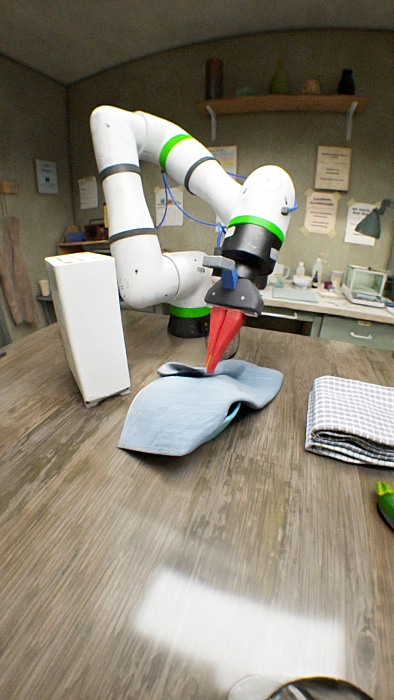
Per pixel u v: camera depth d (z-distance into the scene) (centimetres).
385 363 60.3
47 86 140.4
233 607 17.7
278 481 31.2
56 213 192.4
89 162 184.0
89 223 197.4
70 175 194.6
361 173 128.1
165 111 148.2
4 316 165.8
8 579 17.7
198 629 16.0
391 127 108.3
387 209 131.6
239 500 28.9
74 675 11.6
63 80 146.9
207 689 11.6
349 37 90.2
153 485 30.8
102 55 124.5
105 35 104.6
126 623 16.1
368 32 84.7
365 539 22.4
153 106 148.6
